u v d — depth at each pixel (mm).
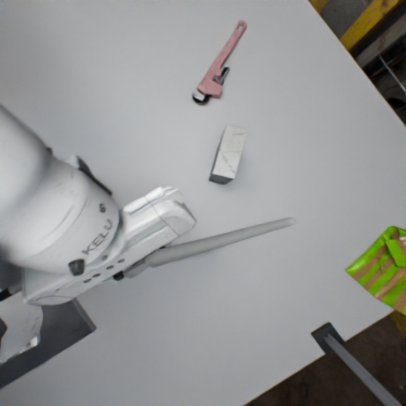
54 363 570
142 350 570
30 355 554
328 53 596
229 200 583
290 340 568
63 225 144
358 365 452
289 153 586
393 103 1291
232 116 591
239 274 575
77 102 595
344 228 578
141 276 577
